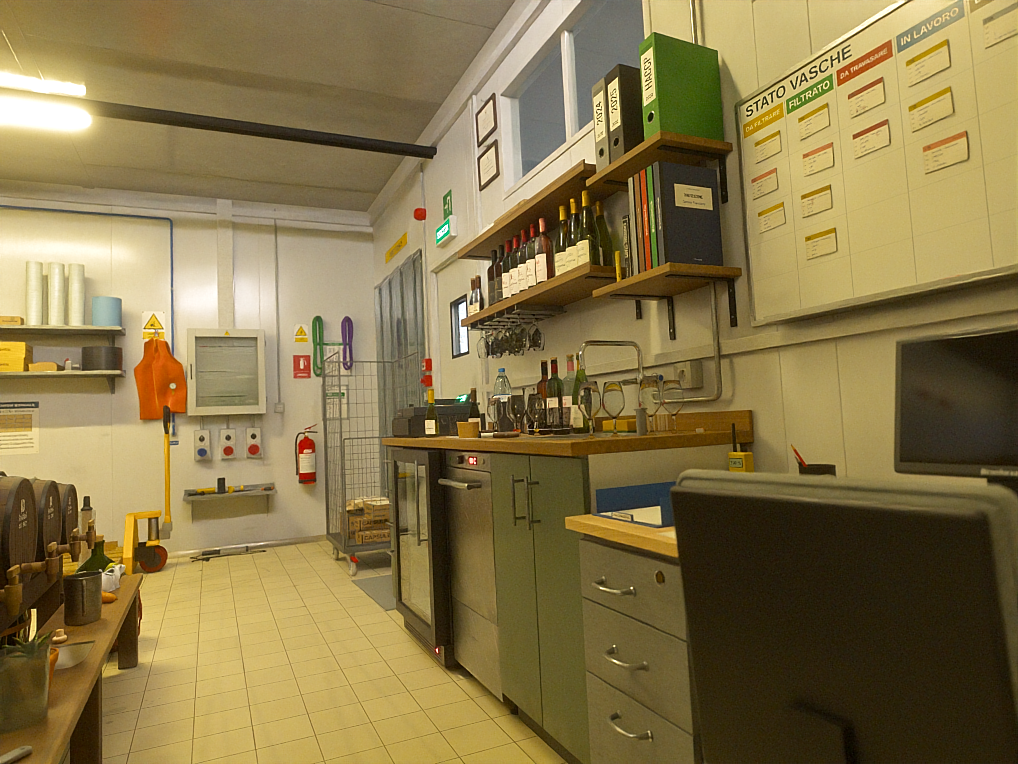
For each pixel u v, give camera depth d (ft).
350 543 14.671
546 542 5.978
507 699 7.022
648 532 4.352
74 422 16.657
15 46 10.841
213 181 17.061
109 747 6.810
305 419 19.005
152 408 17.331
